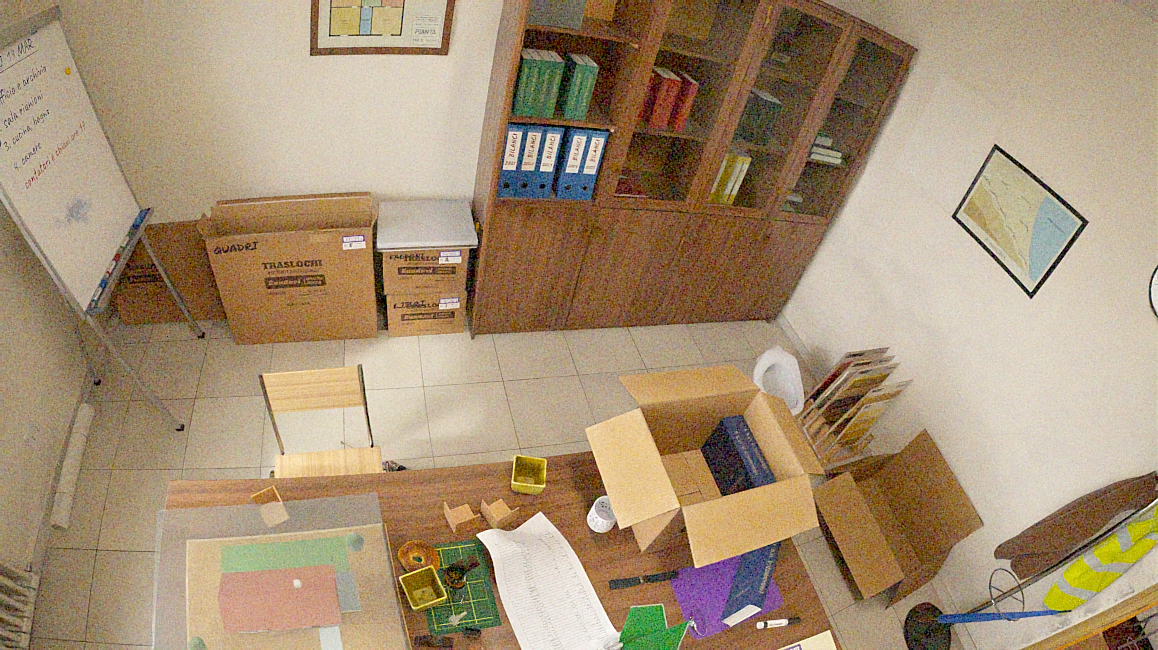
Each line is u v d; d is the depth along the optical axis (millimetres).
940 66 2009
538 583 1202
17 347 1293
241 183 2060
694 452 1595
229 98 1755
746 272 2952
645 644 1106
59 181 1161
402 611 1055
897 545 2322
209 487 1126
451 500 1318
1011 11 1548
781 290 3181
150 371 2053
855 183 2718
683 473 1535
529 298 2624
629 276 2710
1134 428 1255
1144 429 1212
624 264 2637
